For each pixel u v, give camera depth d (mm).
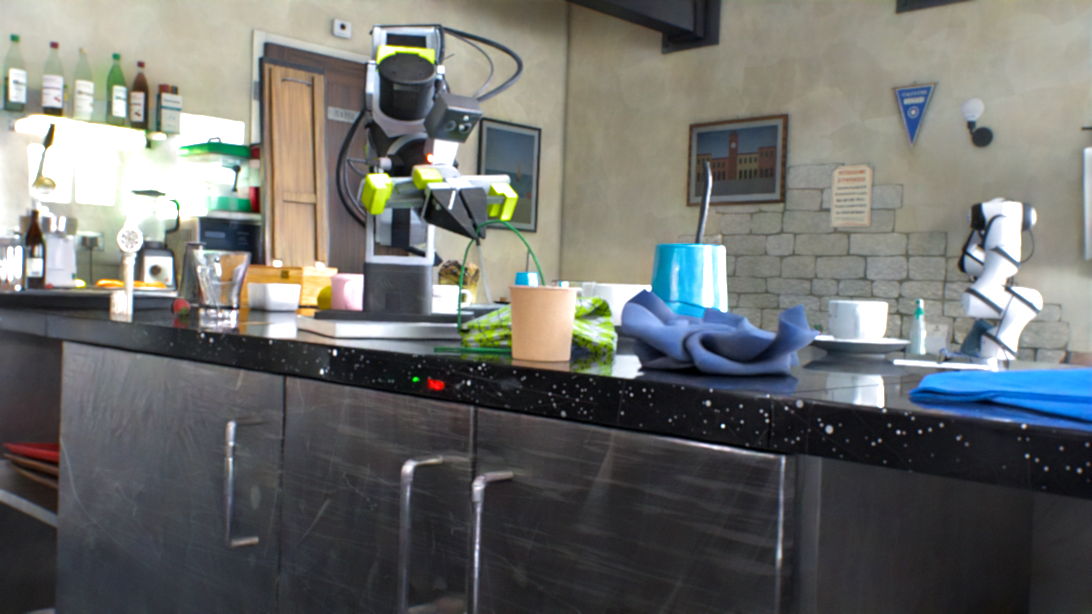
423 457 880
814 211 5178
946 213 4715
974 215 3667
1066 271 4356
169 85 4447
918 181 4808
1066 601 919
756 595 668
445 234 5755
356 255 5265
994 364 1047
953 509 812
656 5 5380
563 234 6408
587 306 1031
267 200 4136
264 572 1095
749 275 5442
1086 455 512
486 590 850
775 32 5354
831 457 610
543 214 6310
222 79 4757
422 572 909
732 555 681
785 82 5309
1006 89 4535
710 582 693
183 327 1193
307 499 1039
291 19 5001
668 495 719
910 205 4834
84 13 4306
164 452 1261
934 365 987
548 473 801
